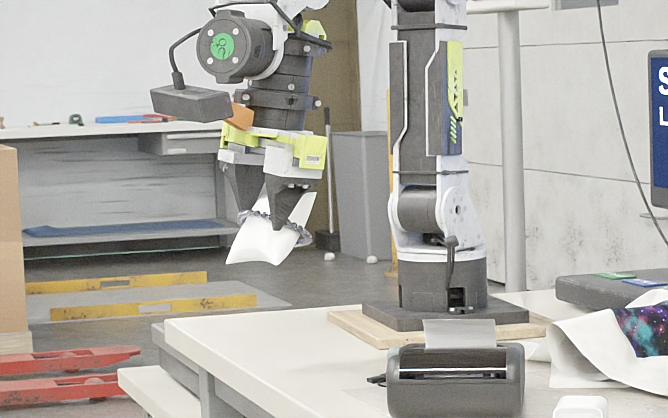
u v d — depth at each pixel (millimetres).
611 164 6493
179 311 7057
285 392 1431
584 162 6716
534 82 7112
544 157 7074
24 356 5693
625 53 6312
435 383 1266
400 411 1277
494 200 7616
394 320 1673
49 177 9311
